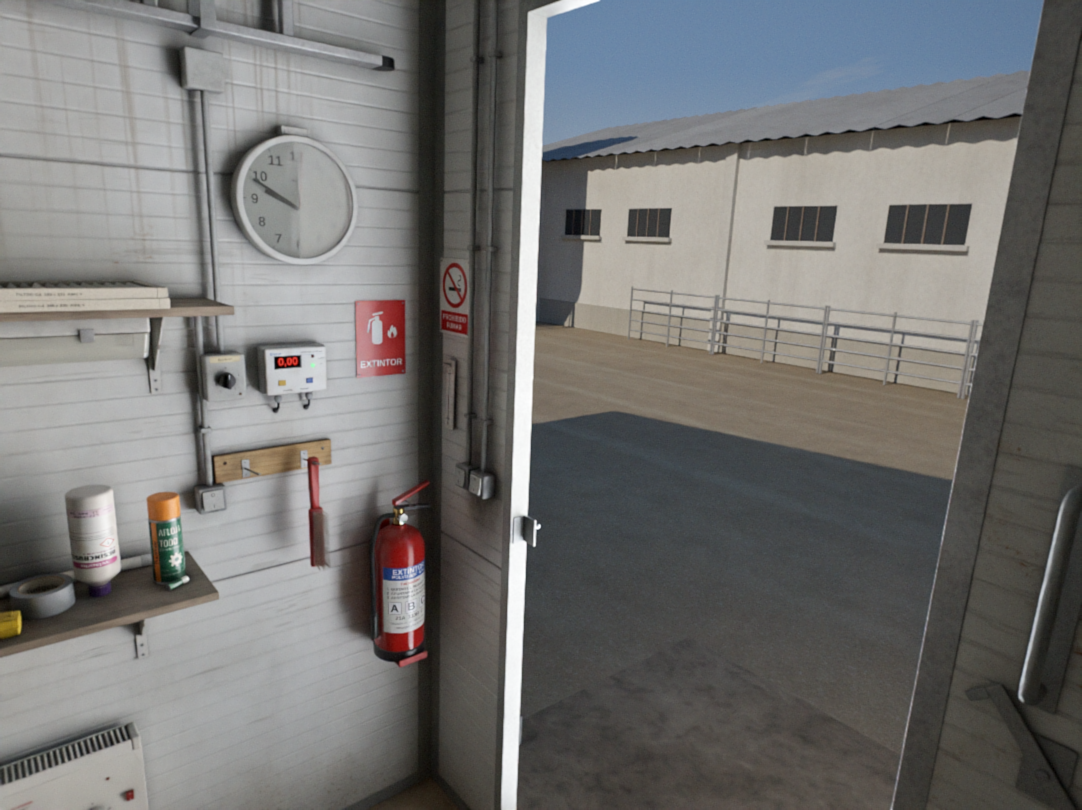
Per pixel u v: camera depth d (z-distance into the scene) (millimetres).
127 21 1446
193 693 1828
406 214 1928
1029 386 982
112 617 1430
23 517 1510
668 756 2556
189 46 1525
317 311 1826
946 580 1096
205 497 1697
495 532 1933
